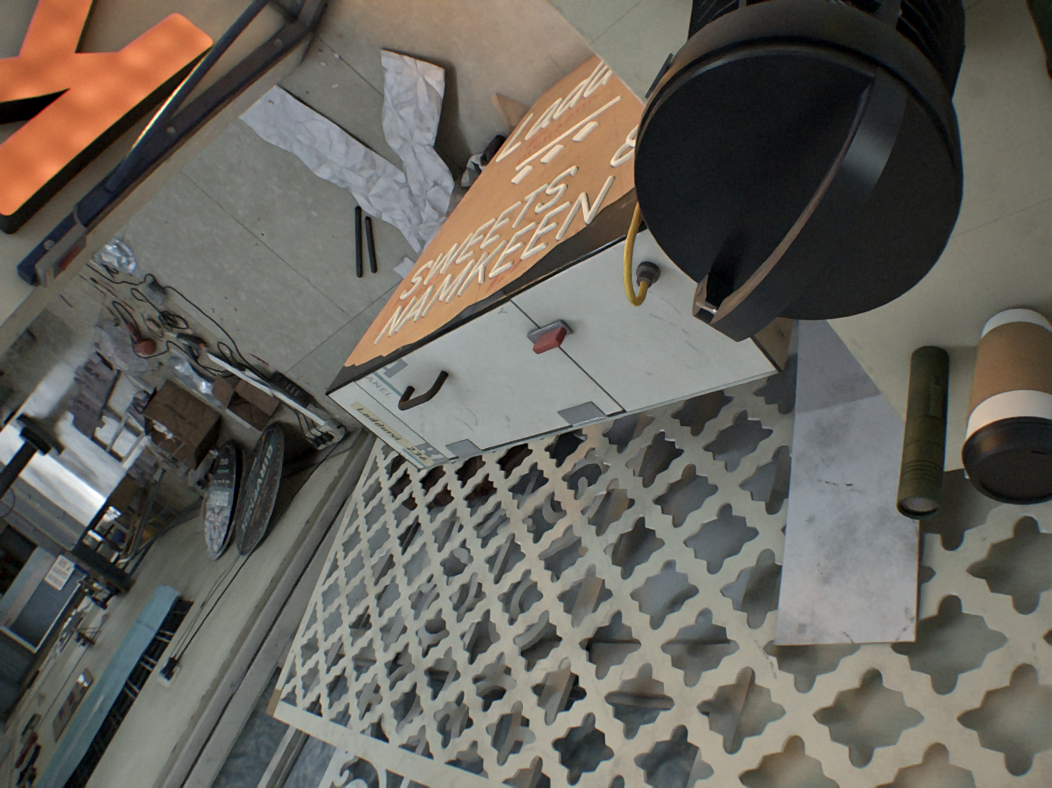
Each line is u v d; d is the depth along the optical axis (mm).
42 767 3707
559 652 906
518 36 1250
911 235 176
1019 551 601
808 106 162
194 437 3235
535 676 913
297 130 1643
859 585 630
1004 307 378
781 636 670
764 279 159
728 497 834
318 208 1856
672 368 608
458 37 1298
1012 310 372
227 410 3252
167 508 4623
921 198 167
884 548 628
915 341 427
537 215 726
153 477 5025
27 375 4542
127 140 1115
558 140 905
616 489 1156
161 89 1129
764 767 660
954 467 497
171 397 3258
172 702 2376
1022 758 476
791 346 886
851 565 647
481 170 1494
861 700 632
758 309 166
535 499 1143
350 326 2245
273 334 2493
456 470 1415
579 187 685
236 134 1747
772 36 158
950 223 168
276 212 1939
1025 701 506
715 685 700
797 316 215
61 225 984
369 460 1804
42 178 958
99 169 1073
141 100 1087
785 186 182
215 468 3703
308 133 1634
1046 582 559
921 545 609
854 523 667
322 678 1365
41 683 6980
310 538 2492
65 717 4038
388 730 1094
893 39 160
